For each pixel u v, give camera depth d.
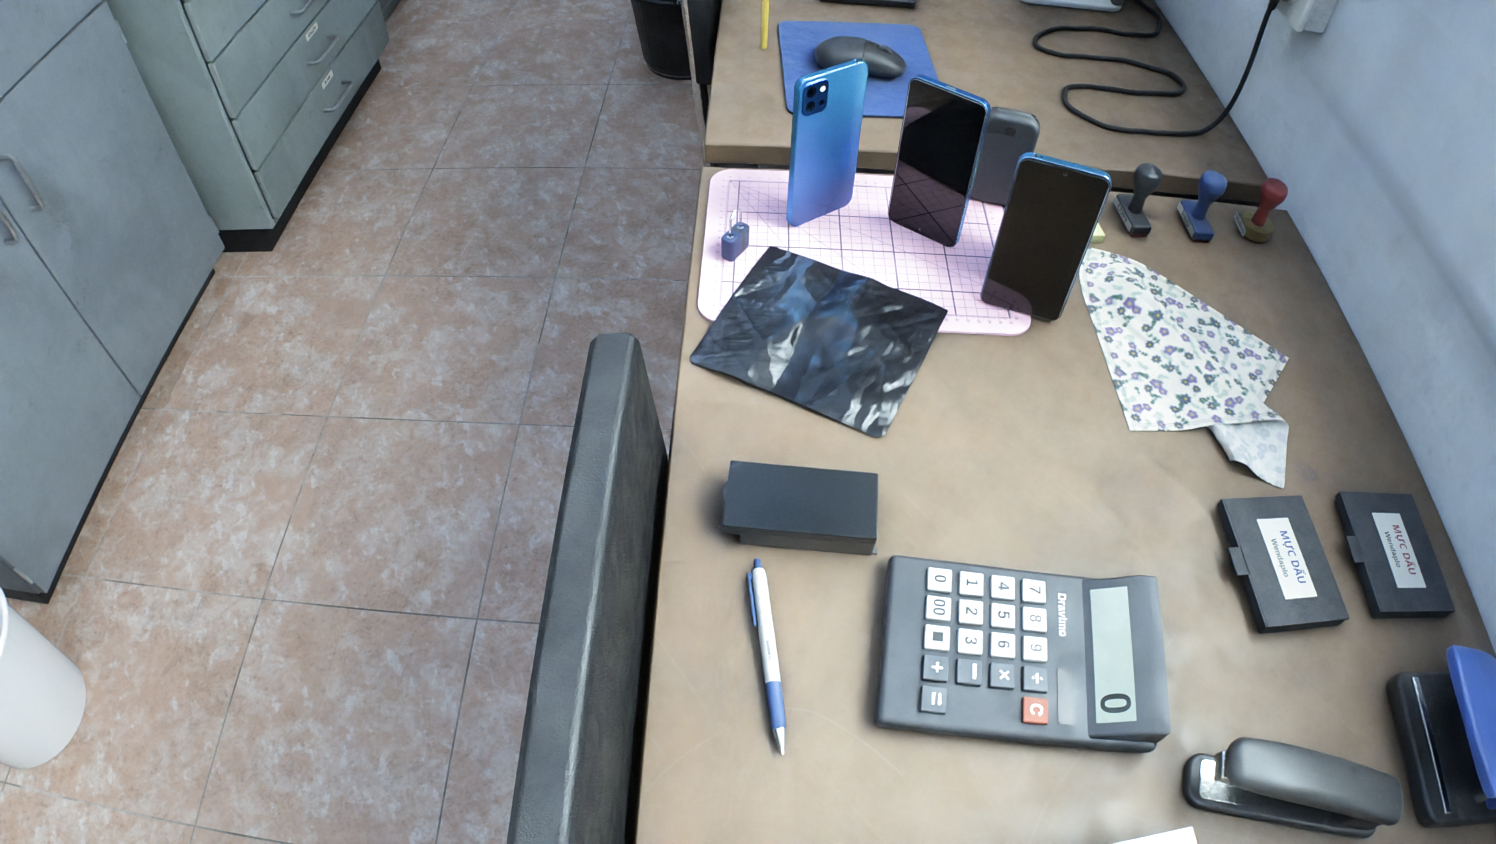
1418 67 0.663
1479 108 0.591
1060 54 1.068
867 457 0.670
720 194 0.860
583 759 0.422
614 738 0.490
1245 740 0.473
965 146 0.727
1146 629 0.545
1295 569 0.593
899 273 0.794
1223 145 0.965
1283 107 0.897
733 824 0.500
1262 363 0.741
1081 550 0.621
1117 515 0.640
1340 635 0.574
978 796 0.511
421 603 1.381
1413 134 0.679
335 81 2.044
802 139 0.749
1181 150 0.951
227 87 1.573
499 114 2.256
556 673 0.444
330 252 1.909
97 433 1.409
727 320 0.748
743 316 0.752
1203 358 0.729
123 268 1.462
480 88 2.342
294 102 1.852
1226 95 1.028
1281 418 0.686
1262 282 0.812
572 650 0.452
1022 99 0.999
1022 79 1.030
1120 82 1.042
